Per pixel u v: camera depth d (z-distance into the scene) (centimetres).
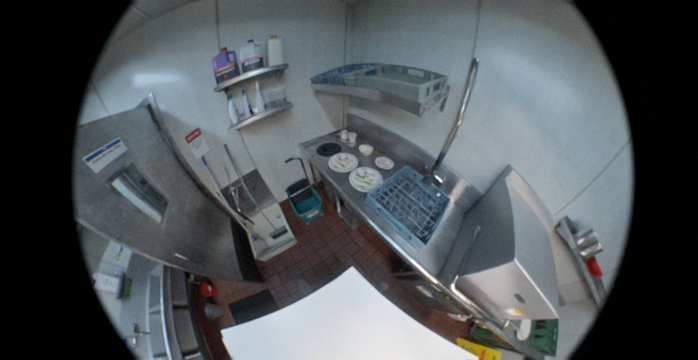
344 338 23.3
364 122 131.4
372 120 127.4
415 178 99.1
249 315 45.8
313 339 20.9
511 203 23.2
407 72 65.1
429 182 60.6
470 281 24.2
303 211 159.9
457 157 72.4
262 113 67.1
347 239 145.2
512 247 12.1
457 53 31.1
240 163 90.7
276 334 17.8
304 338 20.4
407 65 64.7
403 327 26.1
